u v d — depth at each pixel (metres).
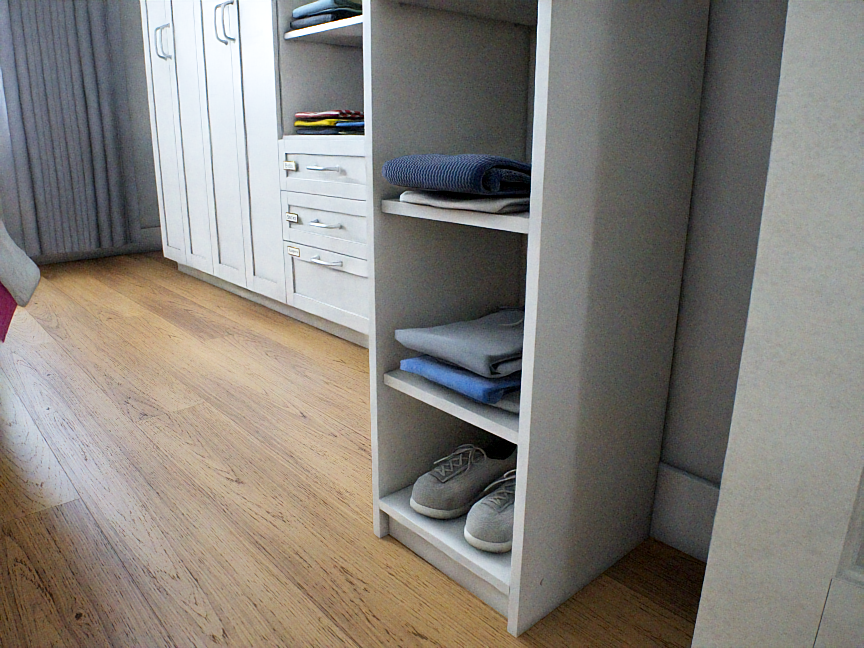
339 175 1.884
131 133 3.526
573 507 0.887
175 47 2.607
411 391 0.962
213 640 0.854
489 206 0.756
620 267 0.831
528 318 0.742
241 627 0.879
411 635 0.870
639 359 0.921
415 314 1.027
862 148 0.540
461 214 0.812
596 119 0.729
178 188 2.828
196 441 1.422
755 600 0.690
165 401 1.633
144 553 1.033
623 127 0.768
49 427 1.475
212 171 2.535
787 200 0.587
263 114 2.155
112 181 3.315
